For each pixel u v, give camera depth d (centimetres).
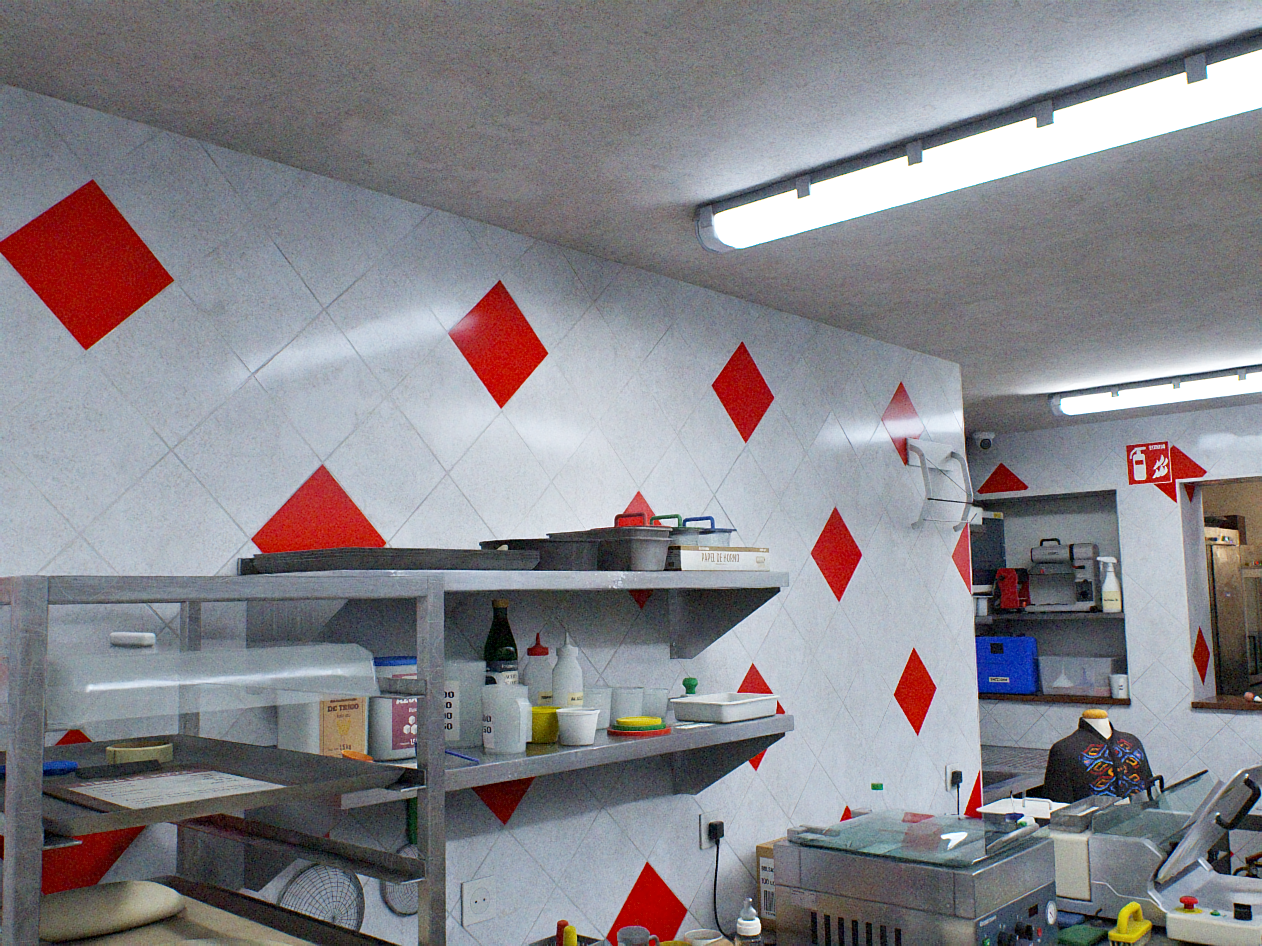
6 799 100.1
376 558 175.0
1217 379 422.2
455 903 218.3
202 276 191.4
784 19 157.4
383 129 191.4
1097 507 580.4
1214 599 658.7
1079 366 409.9
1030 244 263.1
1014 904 237.9
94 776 136.8
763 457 307.4
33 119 172.7
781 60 169.7
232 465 192.5
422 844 132.1
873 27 160.1
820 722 316.1
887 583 350.0
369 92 177.2
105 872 170.5
